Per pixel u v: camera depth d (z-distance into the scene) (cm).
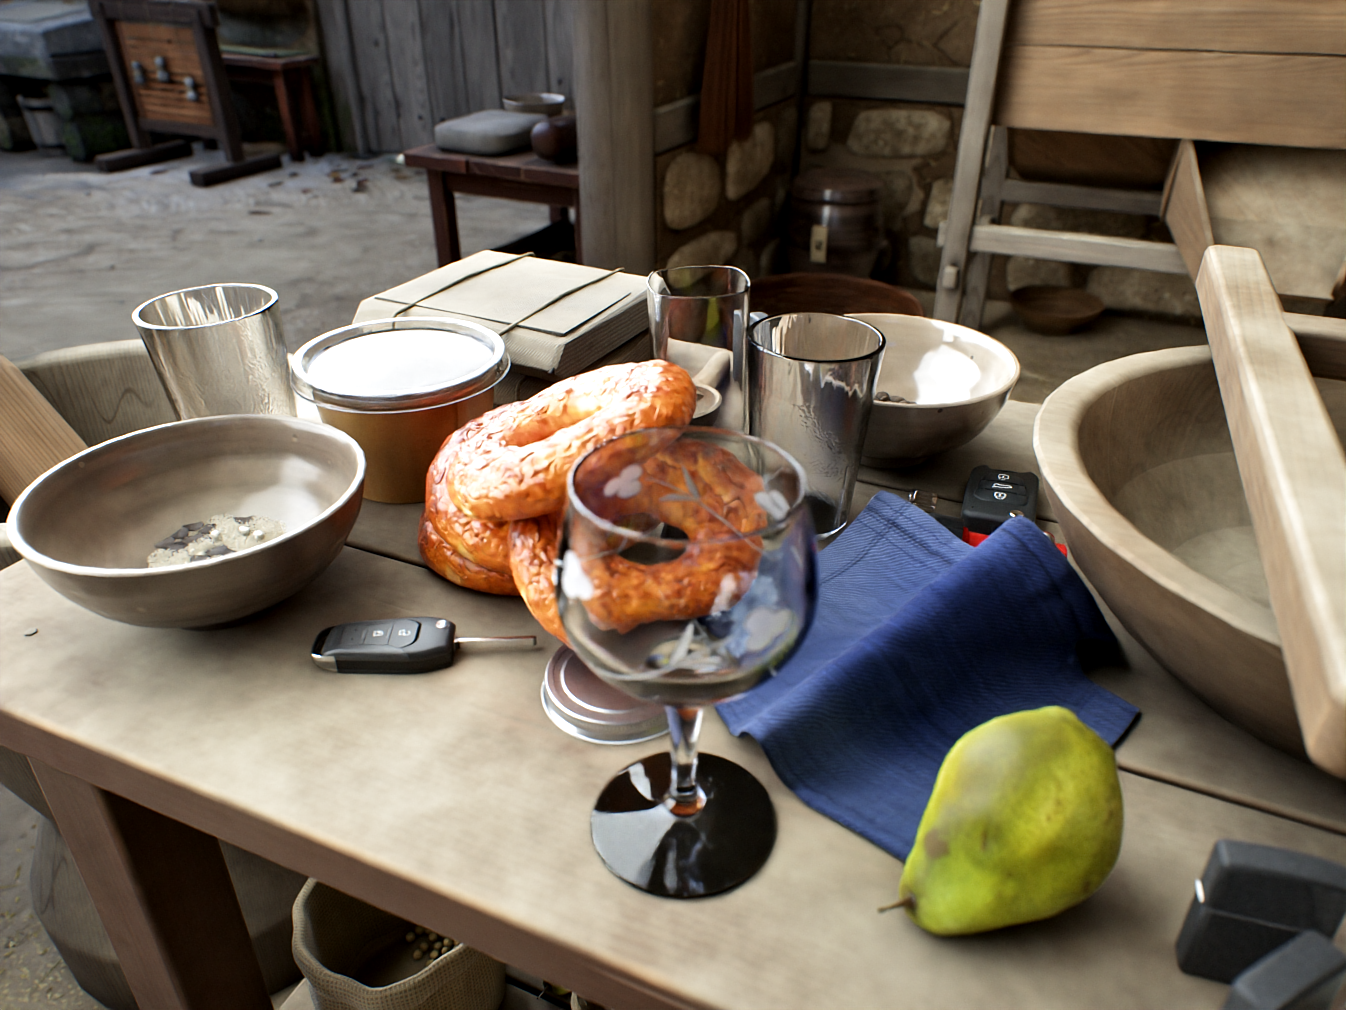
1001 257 270.6
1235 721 42.8
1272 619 35.2
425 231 332.8
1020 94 183.1
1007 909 33.5
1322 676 28.0
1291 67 165.3
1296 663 30.4
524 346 67.0
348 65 412.5
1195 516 55.3
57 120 414.9
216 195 370.9
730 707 45.0
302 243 318.6
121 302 266.7
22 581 53.7
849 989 33.6
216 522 53.3
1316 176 179.0
